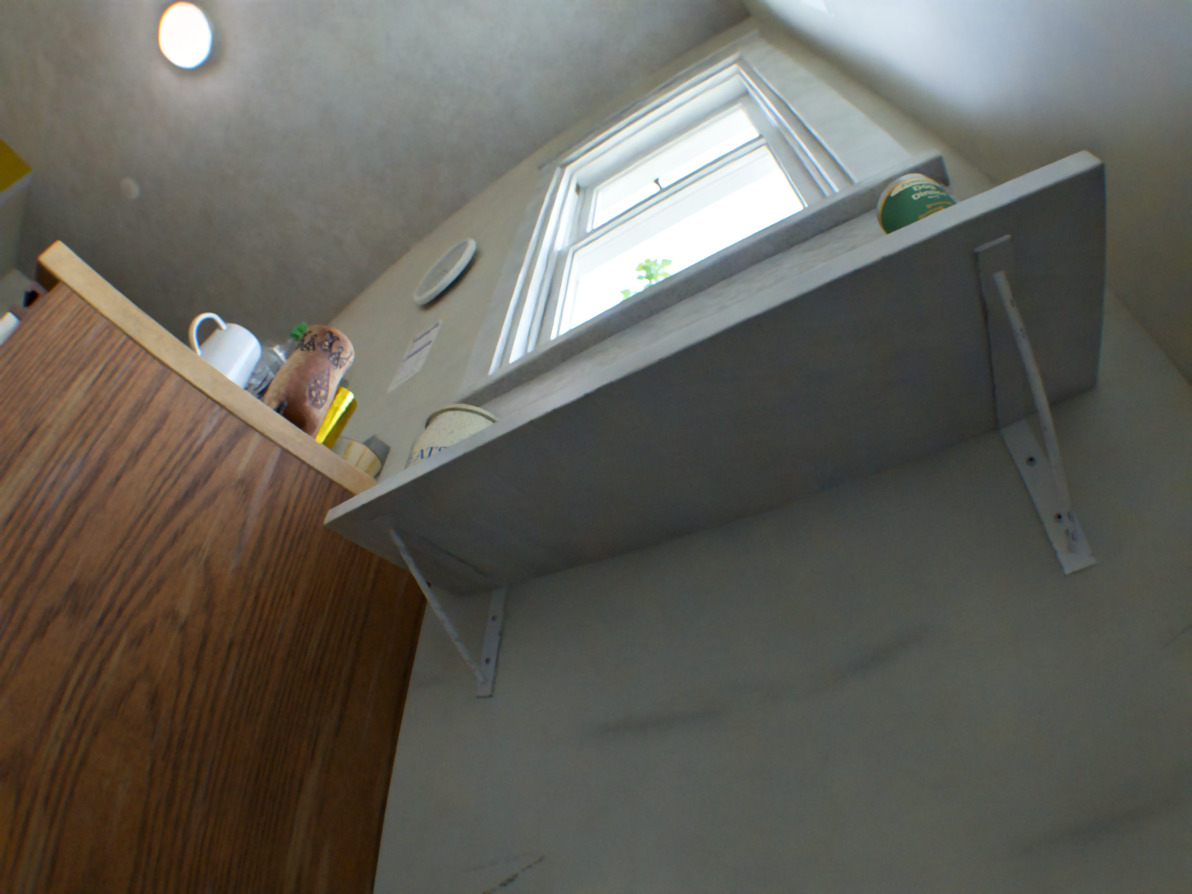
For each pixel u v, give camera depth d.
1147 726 0.188
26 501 0.293
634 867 0.317
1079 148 0.293
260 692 0.427
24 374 0.314
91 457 0.359
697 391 0.340
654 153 1.462
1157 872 0.138
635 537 0.486
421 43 1.670
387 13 1.567
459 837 0.410
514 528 0.482
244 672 0.422
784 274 0.591
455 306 1.331
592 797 0.373
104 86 1.558
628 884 0.311
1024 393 0.326
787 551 0.411
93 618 0.317
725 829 0.304
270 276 2.488
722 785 0.326
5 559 0.262
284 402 0.583
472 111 1.896
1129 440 0.280
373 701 0.531
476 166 2.083
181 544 0.415
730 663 0.382
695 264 0.662
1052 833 0.190
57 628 0.285
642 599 0.467
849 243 0.555
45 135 1.652
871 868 0.238
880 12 0.529
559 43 1.694
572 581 0.531
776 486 0.418
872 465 0.394
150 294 2.531
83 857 0.217
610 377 0.339
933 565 0.332
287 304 2.636
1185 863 0.130
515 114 1.911
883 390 0.331
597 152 1.511
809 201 0.760
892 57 0.591
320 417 0.640
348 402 0.734
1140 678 0.205
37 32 1.244
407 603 0.629
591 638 0.473
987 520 0.324
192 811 0.316
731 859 0.288
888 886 0.226
